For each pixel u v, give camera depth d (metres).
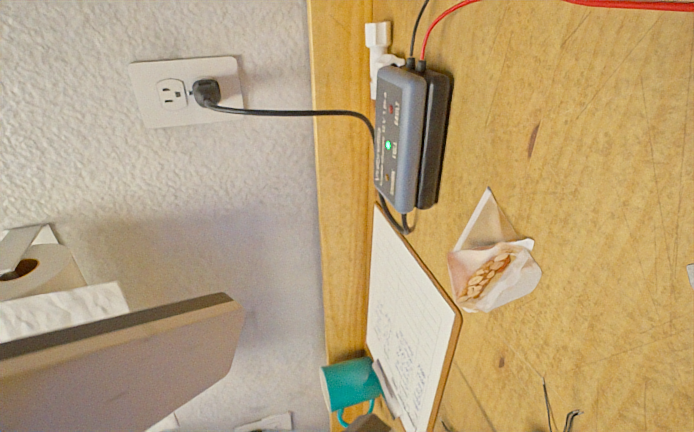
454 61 0.305
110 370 0.061
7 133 0.415
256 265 0.597
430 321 0.421
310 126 0.508
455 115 0.316
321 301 0.676
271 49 0.447
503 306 0.299
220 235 0.552
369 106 0.495
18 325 0.392
